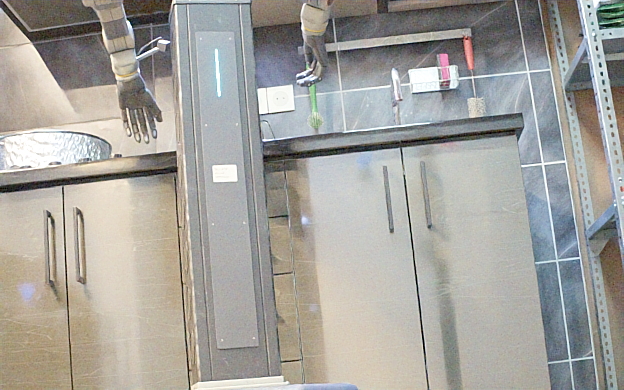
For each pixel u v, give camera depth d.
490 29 3.158
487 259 2.394
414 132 2.443
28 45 3.262
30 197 2.513
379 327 2.375
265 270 1.883
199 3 1.989
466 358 2.343
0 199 2.518
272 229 2.449
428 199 2.404
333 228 2.438
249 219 1.901
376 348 2.364
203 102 1.937
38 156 2.685
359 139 2.449
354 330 2.378
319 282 2.410
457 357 2.345
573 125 3.054
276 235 2.444
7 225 2.500
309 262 2.423
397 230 2.426
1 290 2.462
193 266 1.854
